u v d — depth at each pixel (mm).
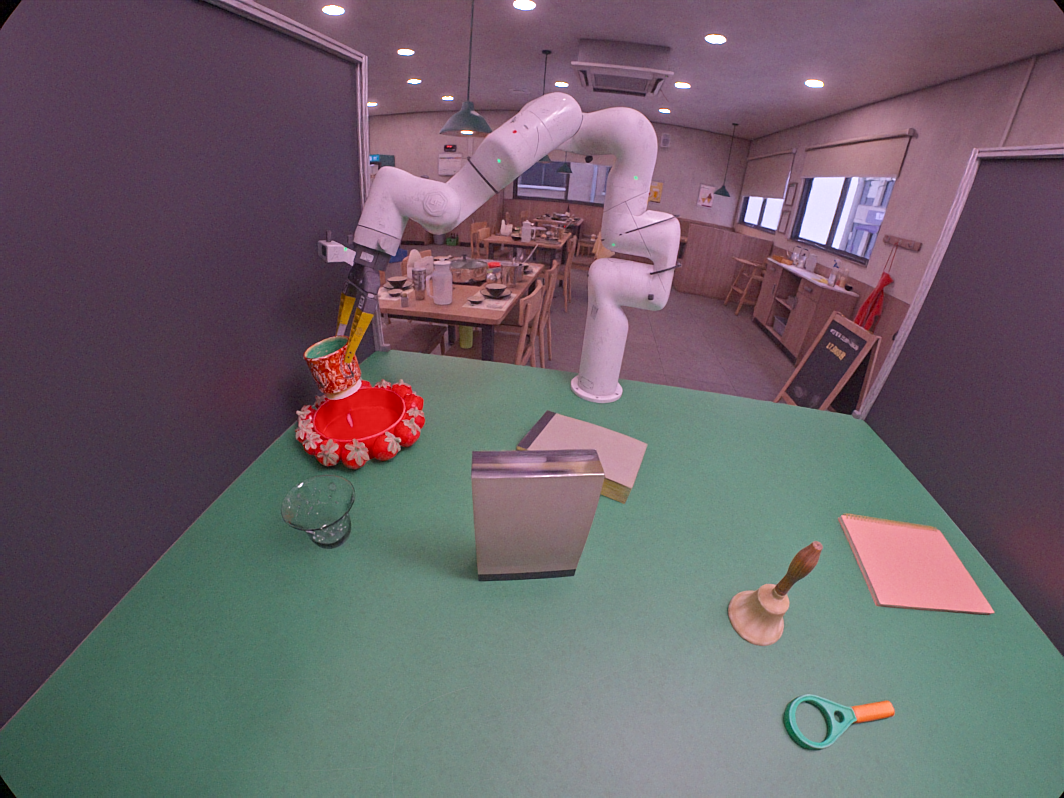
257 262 528
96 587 298
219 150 396
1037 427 407
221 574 397
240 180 448
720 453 719
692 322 4187
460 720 308
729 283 5206
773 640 382
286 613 375
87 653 265
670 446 730
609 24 2300
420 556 477
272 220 537
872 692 314
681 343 3563
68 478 272
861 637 376
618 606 436
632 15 2097
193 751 228
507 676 353
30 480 234
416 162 6837
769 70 2538
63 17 175
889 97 2242
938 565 453
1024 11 864
